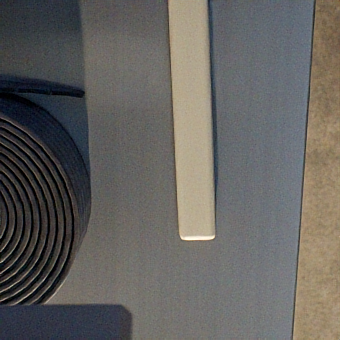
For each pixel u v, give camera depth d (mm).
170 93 334
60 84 335
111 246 353
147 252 353
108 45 330
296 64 328
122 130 339
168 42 329
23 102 331
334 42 1217
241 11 324
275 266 352
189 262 353
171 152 341
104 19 327
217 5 324
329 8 1204
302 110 333
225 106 334
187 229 341
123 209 348
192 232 341
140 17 327
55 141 321
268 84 331
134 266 355
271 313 357
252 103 333
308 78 330
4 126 310
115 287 358
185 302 358
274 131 336
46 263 335
